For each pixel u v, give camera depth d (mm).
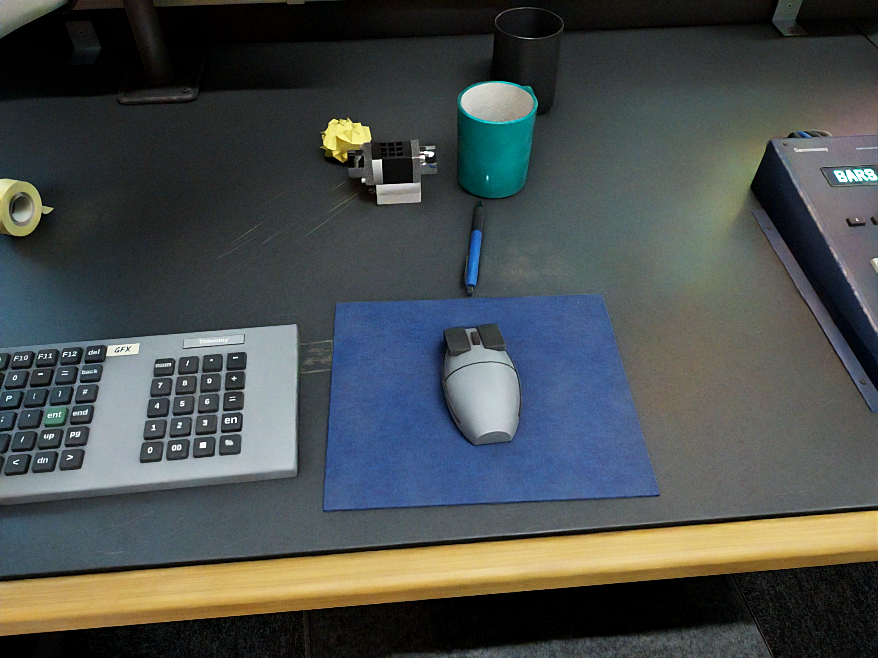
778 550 503
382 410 577
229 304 660
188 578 487
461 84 926
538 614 742
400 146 732
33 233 727
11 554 498
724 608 739
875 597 1219
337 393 588
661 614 740
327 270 691
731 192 774
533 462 545
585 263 698
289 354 595
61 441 542
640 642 722
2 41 987
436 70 951
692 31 1026
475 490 529
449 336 597
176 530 510
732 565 507
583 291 672
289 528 511
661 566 499
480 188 756
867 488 533
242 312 654
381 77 938
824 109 887
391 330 635
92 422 553
